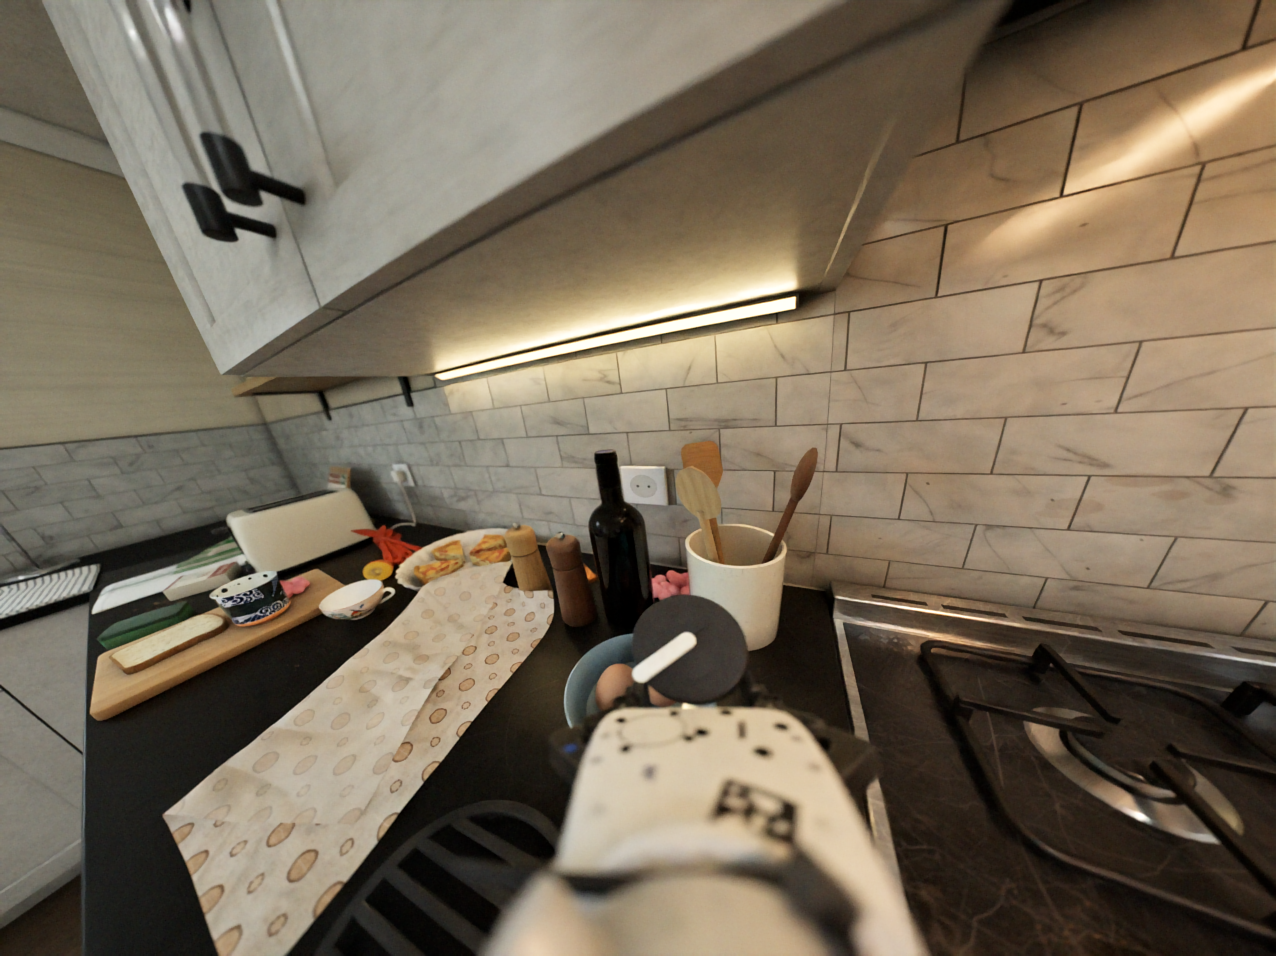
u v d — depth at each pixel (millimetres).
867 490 399
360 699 355
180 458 1184
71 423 977
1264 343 226
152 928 188
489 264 203
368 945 177
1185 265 231
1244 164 204
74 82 787
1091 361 273
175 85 239
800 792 92
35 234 902
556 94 113
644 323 429
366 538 865
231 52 185
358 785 267
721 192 151
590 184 137
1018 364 296
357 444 1019
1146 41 204
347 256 202
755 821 81
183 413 1191
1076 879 178
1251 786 204
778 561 340
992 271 282
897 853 202
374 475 1041
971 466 341
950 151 266
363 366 493
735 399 435
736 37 86
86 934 186
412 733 310
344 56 155
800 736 123
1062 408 292
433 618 493
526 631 456
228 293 331
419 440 834
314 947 178
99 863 222
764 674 344
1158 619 309
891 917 60
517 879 74
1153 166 222
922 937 166
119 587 711
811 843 75
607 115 108
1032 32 224
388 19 137
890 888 69
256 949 177
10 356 881
